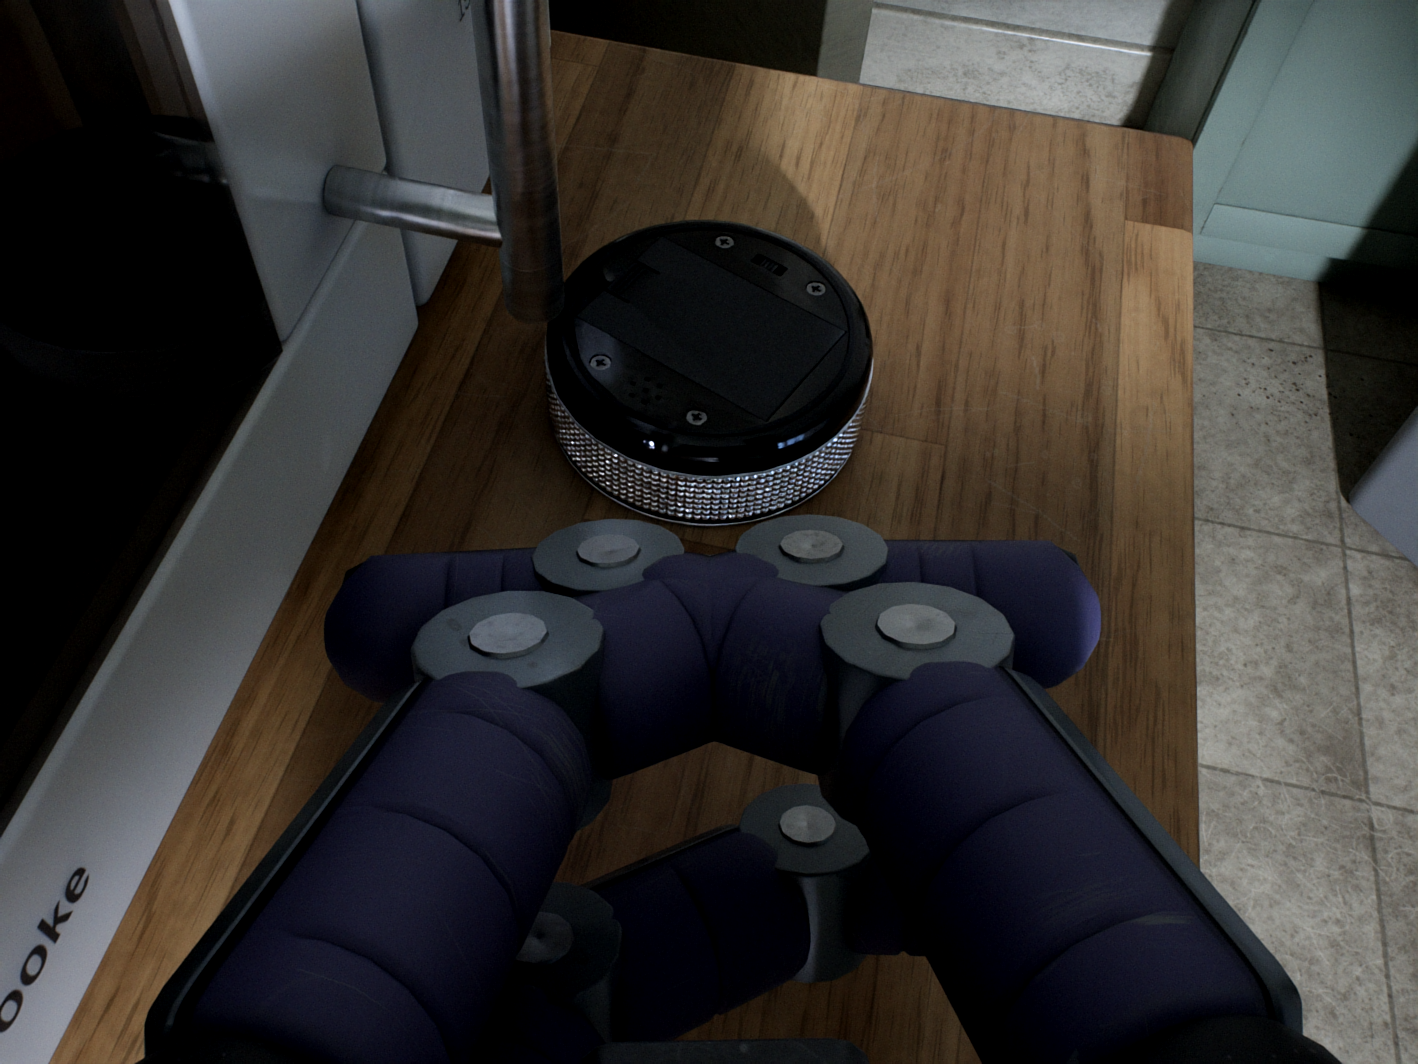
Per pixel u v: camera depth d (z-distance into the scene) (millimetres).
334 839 111
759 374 286
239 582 238
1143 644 282
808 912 173
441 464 303
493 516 294
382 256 275
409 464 302
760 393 283
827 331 295
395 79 264
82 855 204
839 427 286
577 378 283
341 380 266
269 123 215
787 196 364
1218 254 1675
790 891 171
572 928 162
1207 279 1672
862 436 314
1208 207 1576
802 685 140
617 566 156
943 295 344
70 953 207
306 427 254
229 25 197
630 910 164
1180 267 354
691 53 1095
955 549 159
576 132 377
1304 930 1173
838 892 172
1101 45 1766
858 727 132
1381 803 1250
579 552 159
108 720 203
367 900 104
